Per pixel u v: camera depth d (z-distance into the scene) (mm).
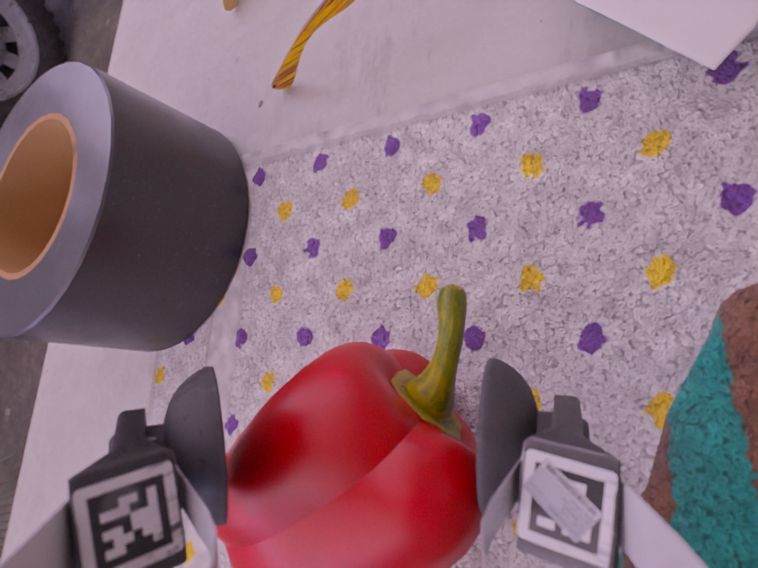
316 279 251
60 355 370
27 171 289
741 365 138
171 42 369
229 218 274
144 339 277
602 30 202
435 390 162
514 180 206
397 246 229
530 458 114
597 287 182
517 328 194
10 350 2011
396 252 229
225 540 162
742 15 146
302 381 154
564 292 187
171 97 356
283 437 147
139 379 317
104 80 243
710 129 172
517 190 204
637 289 175
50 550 95
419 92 244
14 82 2058
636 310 174
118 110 236
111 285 238
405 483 136
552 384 184
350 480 141
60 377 365
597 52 202
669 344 167
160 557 108
